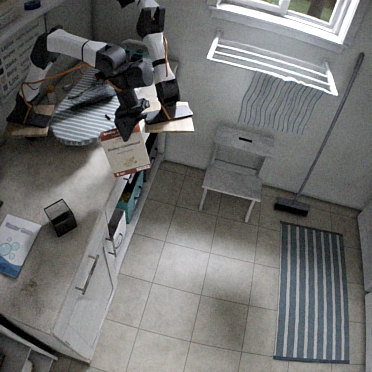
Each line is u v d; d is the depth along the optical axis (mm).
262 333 1712
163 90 1134
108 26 1701
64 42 788
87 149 1246
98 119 1205
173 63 1778
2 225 959
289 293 1896
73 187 1116
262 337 1696
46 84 1440
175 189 2325
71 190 1106
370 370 1506
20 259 896
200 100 2002
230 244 2088
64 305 887
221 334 1686
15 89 1165
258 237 2152
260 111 1527
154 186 2316
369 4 1259
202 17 1564
